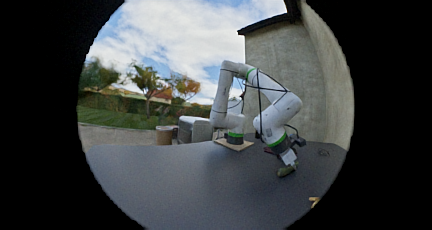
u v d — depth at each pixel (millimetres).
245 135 1147
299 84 1437
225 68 575
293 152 264
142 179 179
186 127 2017
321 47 751
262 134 326
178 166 323
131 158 255
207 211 132
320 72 1045
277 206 123
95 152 147
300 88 1421
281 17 1363
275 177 263
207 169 341
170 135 1907
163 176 233
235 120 701
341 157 196
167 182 210
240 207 146
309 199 91
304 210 71
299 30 1249
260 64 2181
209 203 160
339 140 441
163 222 74
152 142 2295
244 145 684
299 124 1384
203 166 361
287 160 270
